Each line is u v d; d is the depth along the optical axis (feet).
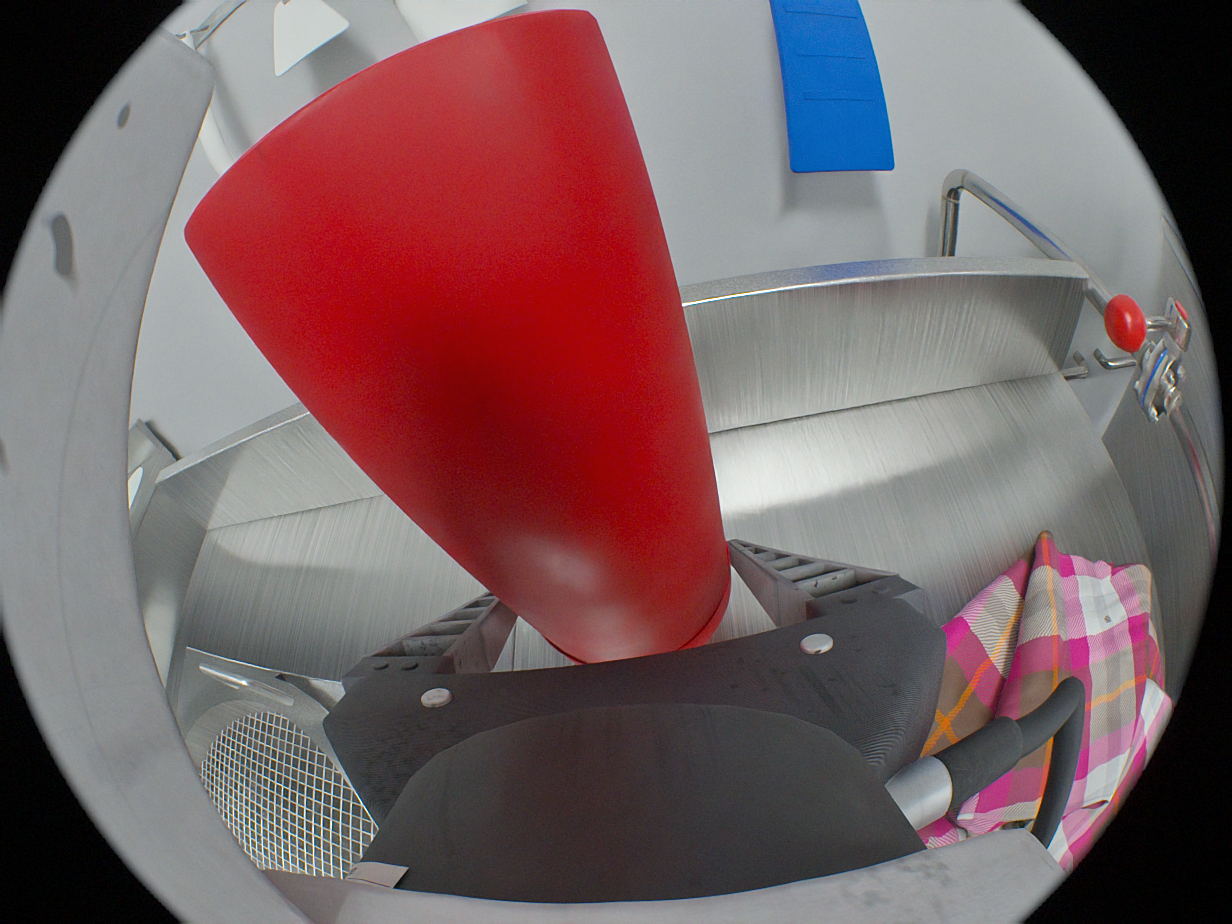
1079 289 0.552
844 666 0.193
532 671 0.261
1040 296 0.605
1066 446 0.654
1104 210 0.892
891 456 0.815
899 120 1.071
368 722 0.205
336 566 1.049
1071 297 0.577
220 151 0.868
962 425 0.795
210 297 1.580
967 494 0.708
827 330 0.757
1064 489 0.609
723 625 0.731
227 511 1.245
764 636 0.252
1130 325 0.278
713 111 1.188
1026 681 0.402
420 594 0.931
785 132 1.218
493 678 0.257
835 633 0.230
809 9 0.699
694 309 0.739
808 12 0.709
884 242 1.510
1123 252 1.005
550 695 0.229
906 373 0.822
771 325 0.757
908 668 0.172
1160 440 0.538
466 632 0.393
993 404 0.793
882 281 0.663
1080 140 0.664
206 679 0.925
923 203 1.328
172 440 2.376
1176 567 0.346
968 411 0.808
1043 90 0.590
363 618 0.930
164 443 2.397
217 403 2.141
